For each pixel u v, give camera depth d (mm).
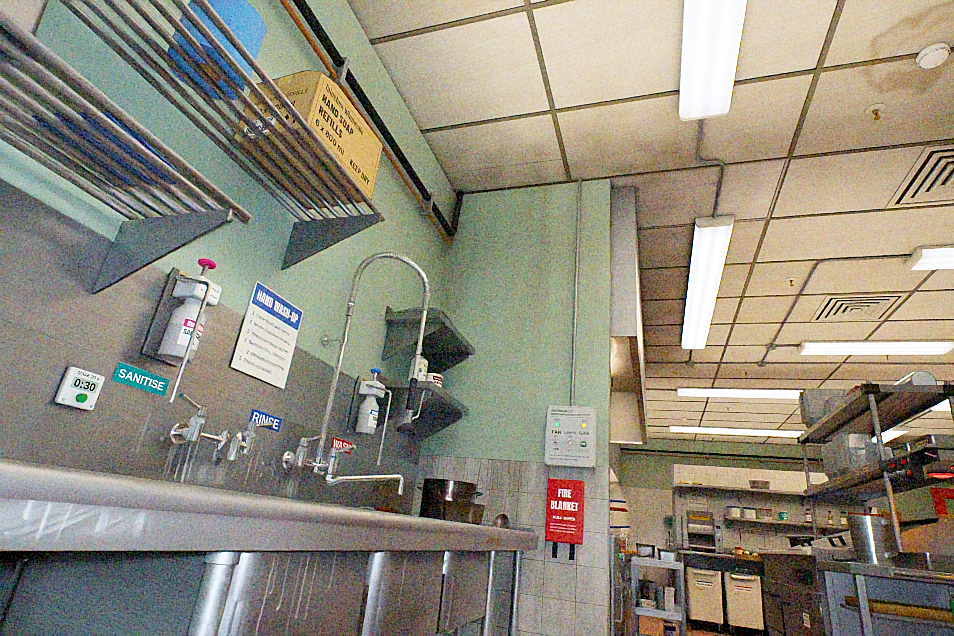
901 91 2420
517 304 3064
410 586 1325
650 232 3715
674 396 7573
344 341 2025
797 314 4681
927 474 2373
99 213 1235
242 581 807
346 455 2138
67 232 1166
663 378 6832
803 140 2762
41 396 1078
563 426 2628
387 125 2623
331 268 2129
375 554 1223
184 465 1401
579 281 2998
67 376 1113
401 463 2600
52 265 1135
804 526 7075
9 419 1023
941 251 3479
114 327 1263
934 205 3126
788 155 2871
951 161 2784
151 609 821
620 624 3524
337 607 1022
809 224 3433
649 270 4223
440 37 2412
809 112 2587
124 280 1290
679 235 3711
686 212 3455
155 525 584
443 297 3244
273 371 1776
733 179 3106
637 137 2868
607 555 2414
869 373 5867
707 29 2158
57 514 489
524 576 2474
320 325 2049
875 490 3477
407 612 1305
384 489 2430
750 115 2644
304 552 930
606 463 2561
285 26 1895
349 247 2261
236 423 1579
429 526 1277
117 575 865
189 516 627
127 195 1303
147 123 1360
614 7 2189
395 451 2614
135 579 851
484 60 2505
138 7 1136
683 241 3777
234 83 1322
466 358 2855
